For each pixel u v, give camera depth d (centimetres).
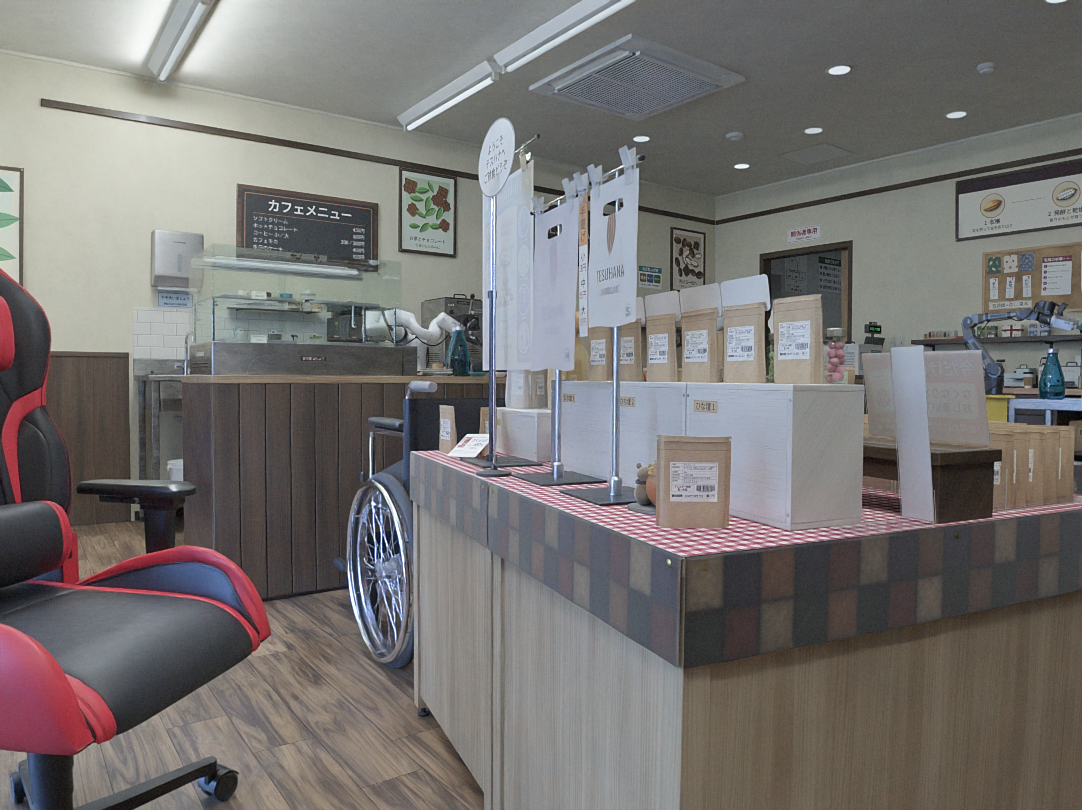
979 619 103.7
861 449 100.4
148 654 113.6
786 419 96.4
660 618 85.9
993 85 454.1
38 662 95.7
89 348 438.5
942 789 102.1
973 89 461.9
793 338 103.5
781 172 665.3
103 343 442.9
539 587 122.2
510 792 135.2
